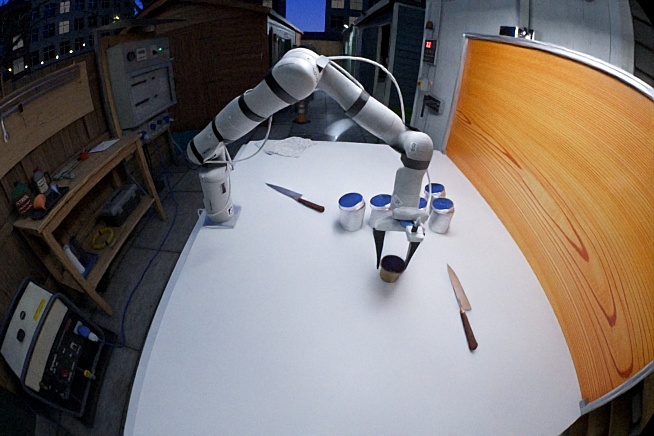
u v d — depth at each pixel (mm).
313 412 416
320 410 420
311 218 919
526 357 453
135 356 1093
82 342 860
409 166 531
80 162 1244
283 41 3892
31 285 724
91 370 847
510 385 401
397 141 555
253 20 2835
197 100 3709
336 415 411
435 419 380
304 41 10535
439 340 545
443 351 519
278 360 513
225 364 491
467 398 406
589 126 382
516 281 677
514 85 729
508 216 890
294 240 828
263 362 506
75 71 982
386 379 476
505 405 360
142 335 1219
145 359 461
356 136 3831
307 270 731
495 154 964
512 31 644
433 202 855
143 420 328
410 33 2736
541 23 484
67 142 1200
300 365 506
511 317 569
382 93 4449
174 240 1914
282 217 919
